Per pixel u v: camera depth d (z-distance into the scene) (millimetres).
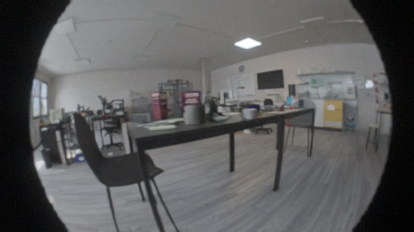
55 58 2164
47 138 1336
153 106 1014
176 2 1939
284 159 1929
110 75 5308
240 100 6690
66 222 445
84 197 939
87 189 1098
